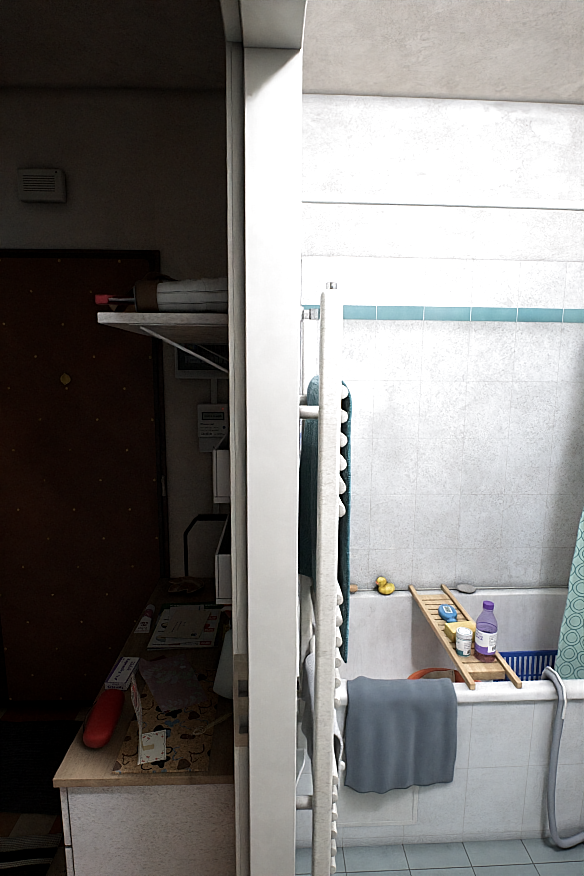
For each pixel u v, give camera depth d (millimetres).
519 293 1980
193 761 959
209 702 1132
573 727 1506
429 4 1375
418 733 1461
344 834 1529
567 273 1976
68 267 1869
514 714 1490
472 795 1527
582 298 1994
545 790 1537
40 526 2013
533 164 1915
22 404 1937
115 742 1011
